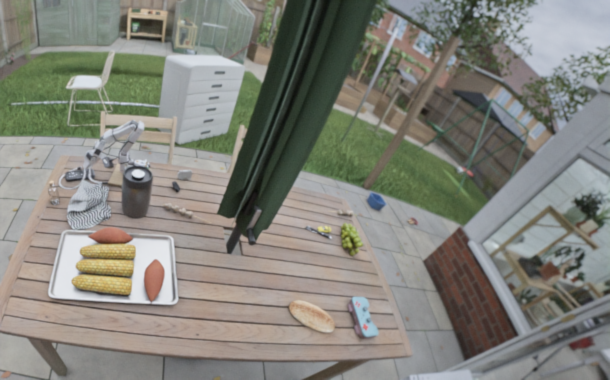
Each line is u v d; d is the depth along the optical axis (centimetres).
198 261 90.9
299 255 95.7
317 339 75.1
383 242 214.1
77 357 141.3
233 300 82.6
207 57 235.5
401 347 72.5
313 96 47.3
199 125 268.3
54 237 93.7
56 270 84.6
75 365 138.6
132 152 261.1
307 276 89.9
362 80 629.8
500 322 107.3
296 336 75.7
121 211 103.0
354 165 305.7
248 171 72.6
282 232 102.5
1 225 194.7
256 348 73.3
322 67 41.8
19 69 445.9
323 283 88.4
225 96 254.0
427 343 147.9
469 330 137.2
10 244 184.3
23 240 92.2
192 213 101.4
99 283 78.6
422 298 175.1
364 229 222.3
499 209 113.4
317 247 99.1
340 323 78.7
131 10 609.6
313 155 296.2
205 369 140.7
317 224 107.6
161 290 83.3
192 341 74.1
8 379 130.7
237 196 84.2
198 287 84.8
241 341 74.6
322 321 76.1
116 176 113.5
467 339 137.7
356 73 646.0
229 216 91.7
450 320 160.7
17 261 86.8
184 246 94.5
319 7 32.9
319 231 103.2
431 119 577.1
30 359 138.4
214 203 110.1
